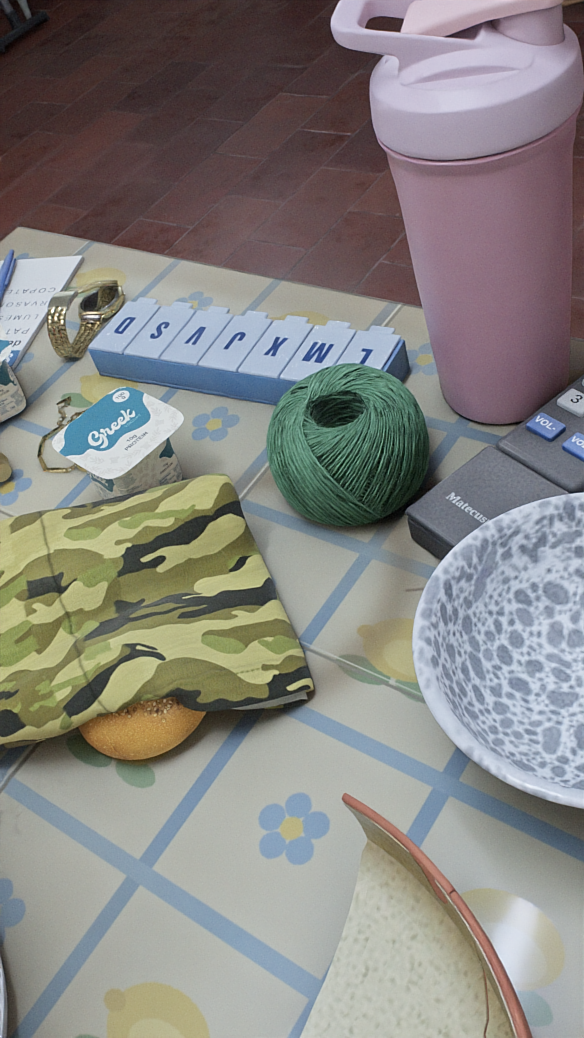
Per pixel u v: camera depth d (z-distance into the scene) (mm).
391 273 2008
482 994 344
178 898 423
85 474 630
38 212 2571
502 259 480
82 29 3452
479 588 448
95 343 680
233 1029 382
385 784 436
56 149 2813
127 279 780
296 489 529
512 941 380
